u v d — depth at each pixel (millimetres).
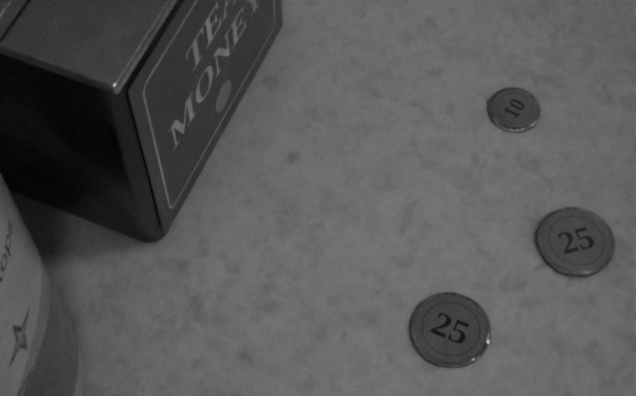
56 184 335
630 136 368
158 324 334
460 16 394
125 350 330
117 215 336
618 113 373
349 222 352
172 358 329
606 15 394
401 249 347
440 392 323
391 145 367
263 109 374
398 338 332
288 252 346
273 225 351
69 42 275
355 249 347
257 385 324
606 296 338
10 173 343
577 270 341
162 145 315
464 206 355
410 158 364
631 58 384
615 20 393
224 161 364
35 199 352
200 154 350
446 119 372
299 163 363
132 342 331
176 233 350
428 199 356
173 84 306
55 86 283
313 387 324
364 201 356
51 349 278
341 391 323
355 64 384
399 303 337
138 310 337
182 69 309
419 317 333
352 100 376
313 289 340
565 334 332
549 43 388
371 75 381
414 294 339
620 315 335
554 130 369
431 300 336
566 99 376
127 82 277
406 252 346
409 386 324
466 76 381
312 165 363
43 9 281
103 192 326
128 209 329
